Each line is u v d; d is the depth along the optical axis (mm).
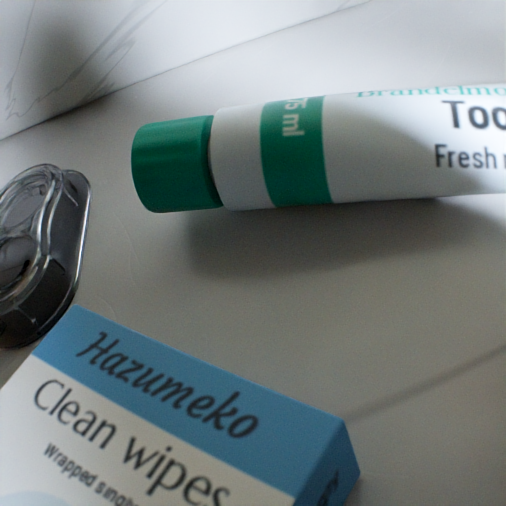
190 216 168
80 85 218
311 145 133
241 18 200
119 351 120
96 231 180
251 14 199
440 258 132
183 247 162
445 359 118
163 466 99
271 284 145
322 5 197
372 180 132
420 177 129
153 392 110
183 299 152
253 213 160
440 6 184
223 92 197
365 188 134
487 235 130
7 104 221
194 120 148
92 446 105
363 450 113
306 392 125
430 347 121
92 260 173
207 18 199
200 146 142
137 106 212
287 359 131
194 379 110
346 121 132
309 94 180
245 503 90
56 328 130
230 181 141
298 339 133
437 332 122
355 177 133
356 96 138
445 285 127
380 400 118
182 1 194
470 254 129
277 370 131
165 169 145
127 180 189
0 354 165
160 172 145
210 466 96
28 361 125
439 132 127
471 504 100
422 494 104
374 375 122
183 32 203
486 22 172
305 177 136
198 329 145
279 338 135
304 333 134
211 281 152
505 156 123
